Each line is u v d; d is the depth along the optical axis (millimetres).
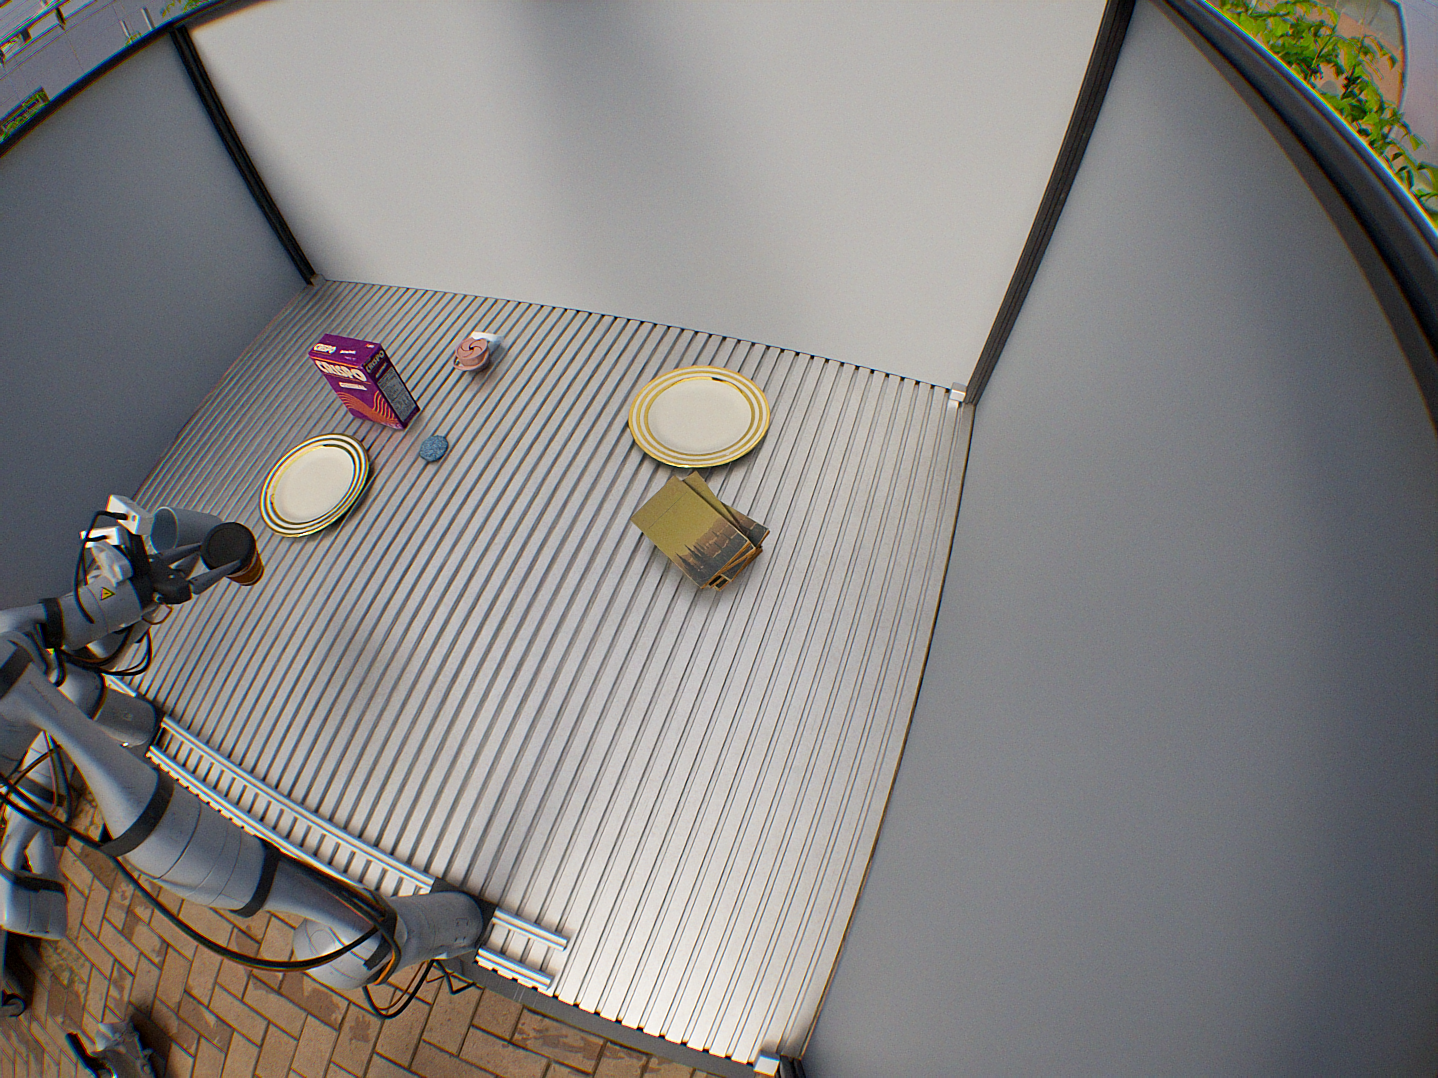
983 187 834
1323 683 171
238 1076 1097
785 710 963
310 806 880
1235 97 278
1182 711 263
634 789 899
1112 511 427
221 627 1035
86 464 1051
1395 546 147
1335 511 185
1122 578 380
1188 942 186
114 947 1239
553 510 1134
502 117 957
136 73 752
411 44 832
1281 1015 118
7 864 404
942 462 1161
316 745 930
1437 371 110
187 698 965
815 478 1150
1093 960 245
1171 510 334
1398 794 116
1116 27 523
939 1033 367
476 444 1215
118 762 358
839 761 910
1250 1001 136
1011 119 719
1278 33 684
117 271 968
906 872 645
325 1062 1163
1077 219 694
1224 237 305
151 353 1140
